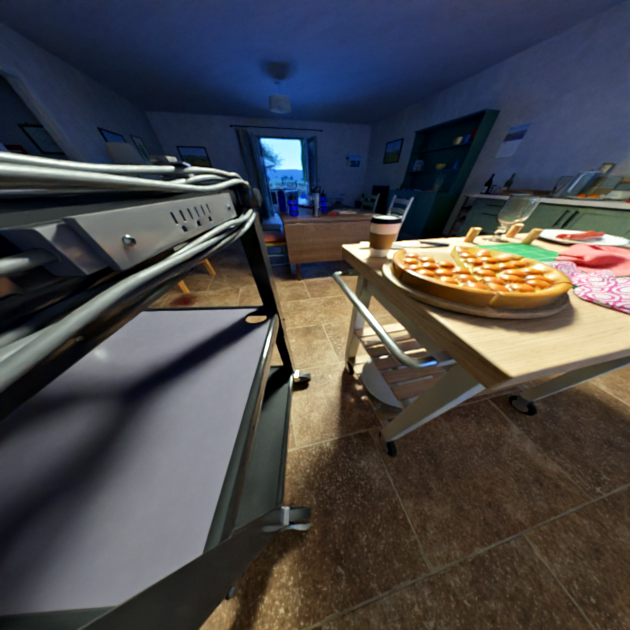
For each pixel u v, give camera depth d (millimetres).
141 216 108
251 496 530
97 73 2604
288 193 6889
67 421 314
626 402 929
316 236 1630
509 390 980
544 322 252
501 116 2425
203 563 173
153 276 106
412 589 502
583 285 327
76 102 2387
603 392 972
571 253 430
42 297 82
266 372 416
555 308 255
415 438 796
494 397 948
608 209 1471
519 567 531
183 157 4624
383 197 4726
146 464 267
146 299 187
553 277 297
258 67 2452
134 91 3130
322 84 2881
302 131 4763
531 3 1557
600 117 1752
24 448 282
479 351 210
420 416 443
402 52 2156
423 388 561
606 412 888
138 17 1704
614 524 598
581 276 356
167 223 127
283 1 1547
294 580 513
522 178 2356
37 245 74
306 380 992
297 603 485
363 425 838
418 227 3543
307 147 4963
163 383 373
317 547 559
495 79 2406
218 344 462
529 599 491
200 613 166
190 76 2671
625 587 505
